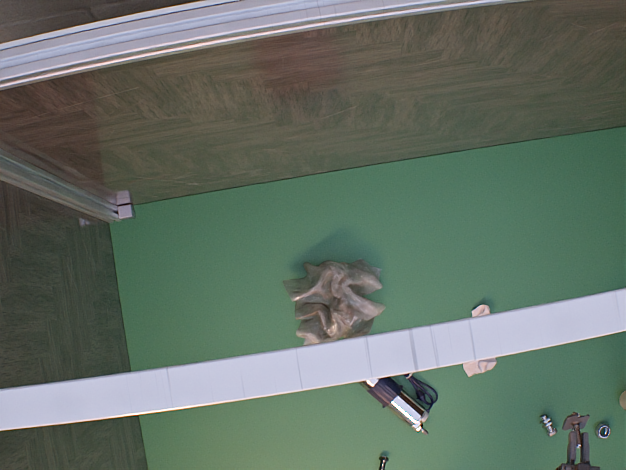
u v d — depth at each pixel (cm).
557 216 168.1
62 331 127.8
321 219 169.1
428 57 97.7
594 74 118.2
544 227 167.9
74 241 142.9
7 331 104.5
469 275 167.4
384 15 72.0
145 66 83.8
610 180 168.5
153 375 66.0
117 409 65.8
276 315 167.5
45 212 129.1
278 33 72.4
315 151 145.8
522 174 169.1
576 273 166.9
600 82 124.1
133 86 89.9
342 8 70.1
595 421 163.9
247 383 65.8
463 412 164.8
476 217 168.5
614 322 65.5
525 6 83.2
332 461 164.5
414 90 113.0
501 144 169.8
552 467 163.2
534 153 169.4
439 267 167.7
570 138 169.6
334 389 165.8
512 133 158.6
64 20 120.6
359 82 104.4
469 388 165.2
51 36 70.5
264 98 104.8
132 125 106.6
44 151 111.4
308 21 70.6
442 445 164.3
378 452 164.4
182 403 65.7
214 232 169.4
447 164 169.6
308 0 70.4
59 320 127.3
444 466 163.8
